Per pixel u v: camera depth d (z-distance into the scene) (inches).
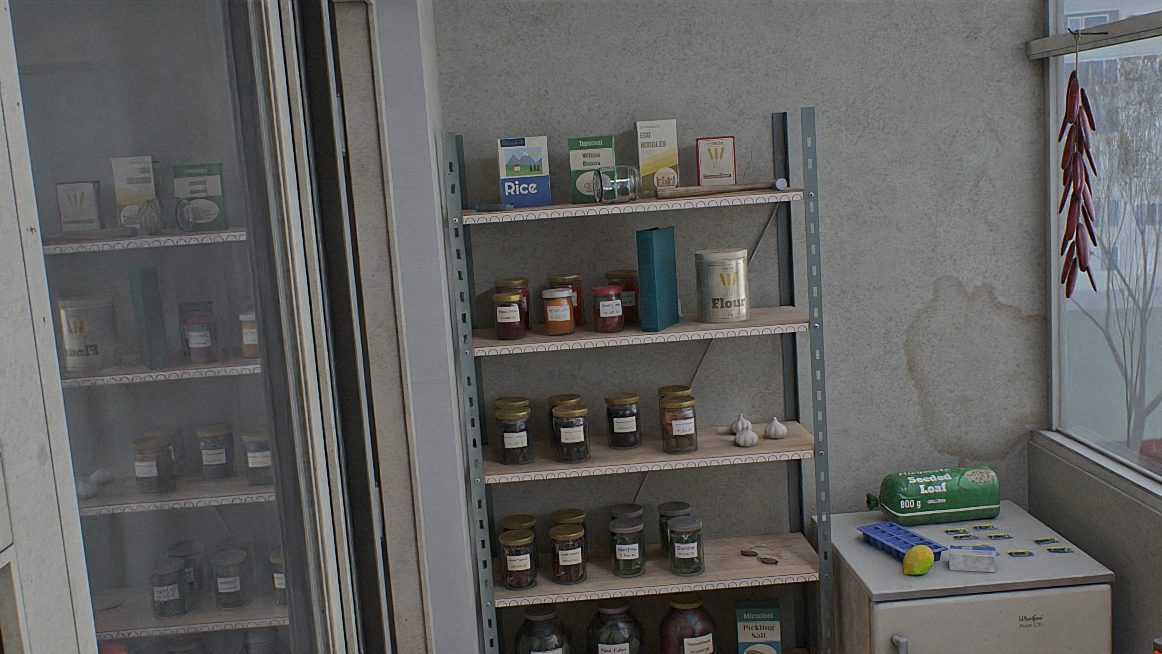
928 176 118.01
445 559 101.97
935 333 120.41
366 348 98.95
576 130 115.74
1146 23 93.89
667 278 109.74
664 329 108.72
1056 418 120.90
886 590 100.05
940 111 117.11
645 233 106.25
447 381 99.68
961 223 118.86
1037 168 118.39
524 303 113.54
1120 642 105.45
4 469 23.99
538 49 114.44
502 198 109.95
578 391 119.60
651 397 120.04
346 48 93.19
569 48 114.56
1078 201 101.69
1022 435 122.44
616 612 115.17
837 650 114.35
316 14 60.24
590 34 114.45
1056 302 119.10
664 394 115.06
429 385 99.66
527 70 114.68
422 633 100.60
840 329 119.90
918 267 119.32
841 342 120.10
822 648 111.80
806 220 105.65
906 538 110.01
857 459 122.00
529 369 119.03
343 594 62.52
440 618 102.73
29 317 25.67
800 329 107.27
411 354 99.20
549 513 121.34
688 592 117.96
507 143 109.26
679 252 117.98
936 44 116.12
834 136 116.99
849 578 107.53
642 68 115.16
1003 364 121.23
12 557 24.01
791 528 122.51
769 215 117.85
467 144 115.46
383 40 95.33
